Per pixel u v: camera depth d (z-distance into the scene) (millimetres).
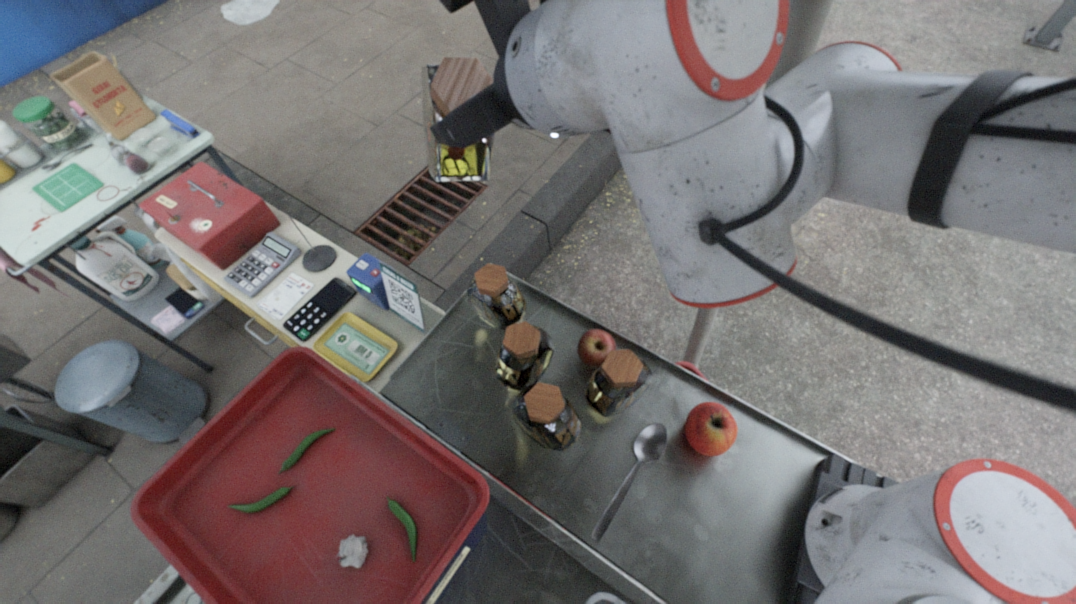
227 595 431
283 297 1074
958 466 412
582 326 798
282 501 481
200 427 1727
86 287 1395
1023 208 221
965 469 411
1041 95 211
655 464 677
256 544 461
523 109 299
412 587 436
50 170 1421
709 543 622
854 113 265
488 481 628
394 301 994
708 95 210
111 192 1358
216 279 1112
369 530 462
